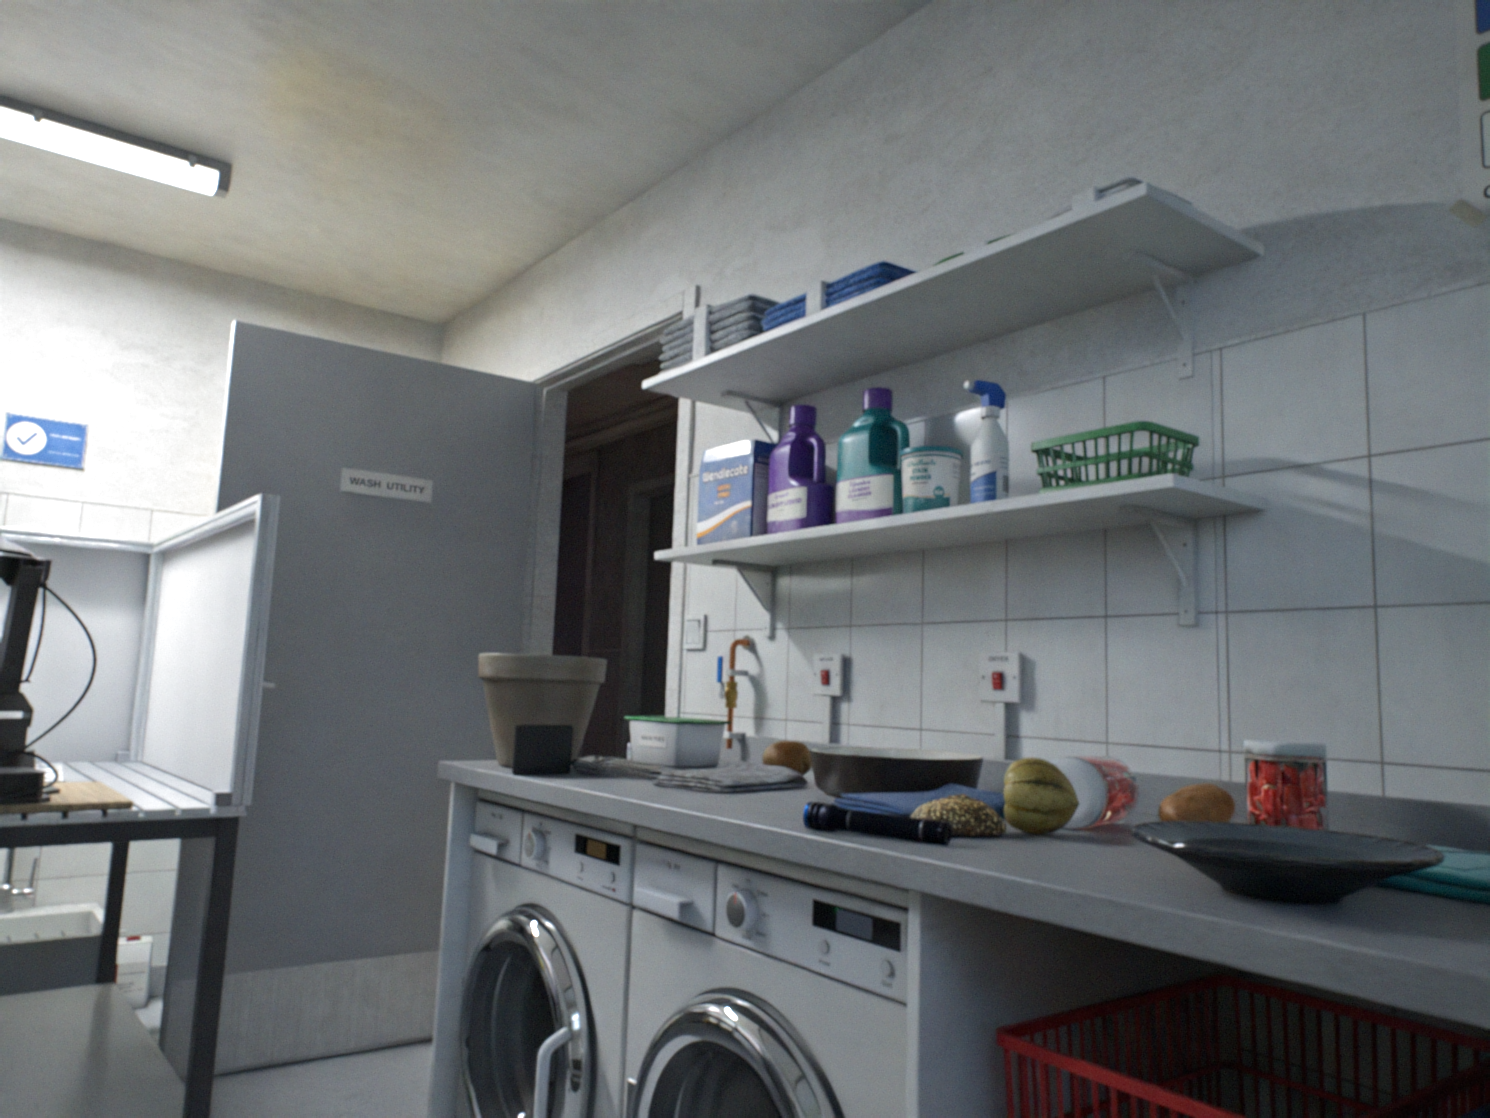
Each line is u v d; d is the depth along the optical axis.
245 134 2.840
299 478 3.070
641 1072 1.485
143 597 3.017
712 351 2.228
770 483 2.207
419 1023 3.134
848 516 2.017
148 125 2.814
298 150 2.915
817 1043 1.277
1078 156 1.854
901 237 2.192
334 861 3.037
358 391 3.188
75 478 3.495
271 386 3.048
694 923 1.494
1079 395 1.793
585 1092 1.665
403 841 3.152
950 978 1.136
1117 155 1.790
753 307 2.131
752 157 2.659
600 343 3.178
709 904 1.471
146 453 3.624
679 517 2.730
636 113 2.660
